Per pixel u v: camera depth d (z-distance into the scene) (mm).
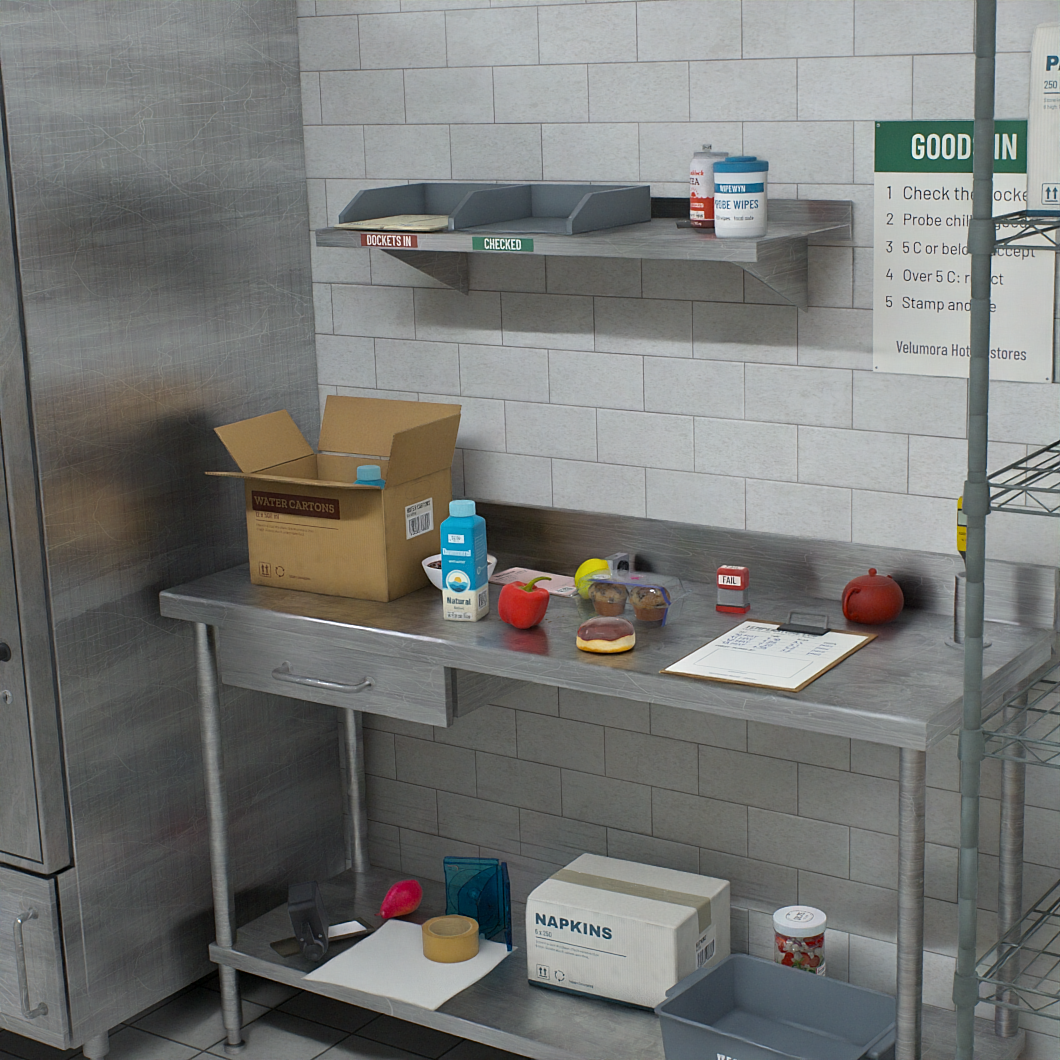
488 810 3941
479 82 3587
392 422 3661
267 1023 3914
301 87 3818
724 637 3172
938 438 3235
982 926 3380
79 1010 3583
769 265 3183
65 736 3485
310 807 4065
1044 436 3134
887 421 3280
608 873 3598
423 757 4008
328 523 3483
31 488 3360
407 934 3770
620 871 3605
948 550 3267
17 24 3229
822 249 3279
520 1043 3370
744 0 3262
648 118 3409
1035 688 3233
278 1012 3957
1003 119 3062
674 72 3363
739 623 3265
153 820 3689
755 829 3596
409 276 3769
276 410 3850
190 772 3758
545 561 3698
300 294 3871
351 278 3849
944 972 3440
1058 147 2486
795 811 3541
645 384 3527
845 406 3317
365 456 3925
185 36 3542
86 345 3427
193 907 3805
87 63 3361
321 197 3848
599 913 3442
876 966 3515
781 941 3396
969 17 3058
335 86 3772
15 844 3516
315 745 4057
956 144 3103
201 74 3585
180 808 3746
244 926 3831
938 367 3199
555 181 3542
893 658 3054
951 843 3379
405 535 3481
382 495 3410
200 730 3769
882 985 3516
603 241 3123
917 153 3142
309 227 3881
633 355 3528
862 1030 3285
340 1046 3813
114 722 3580
